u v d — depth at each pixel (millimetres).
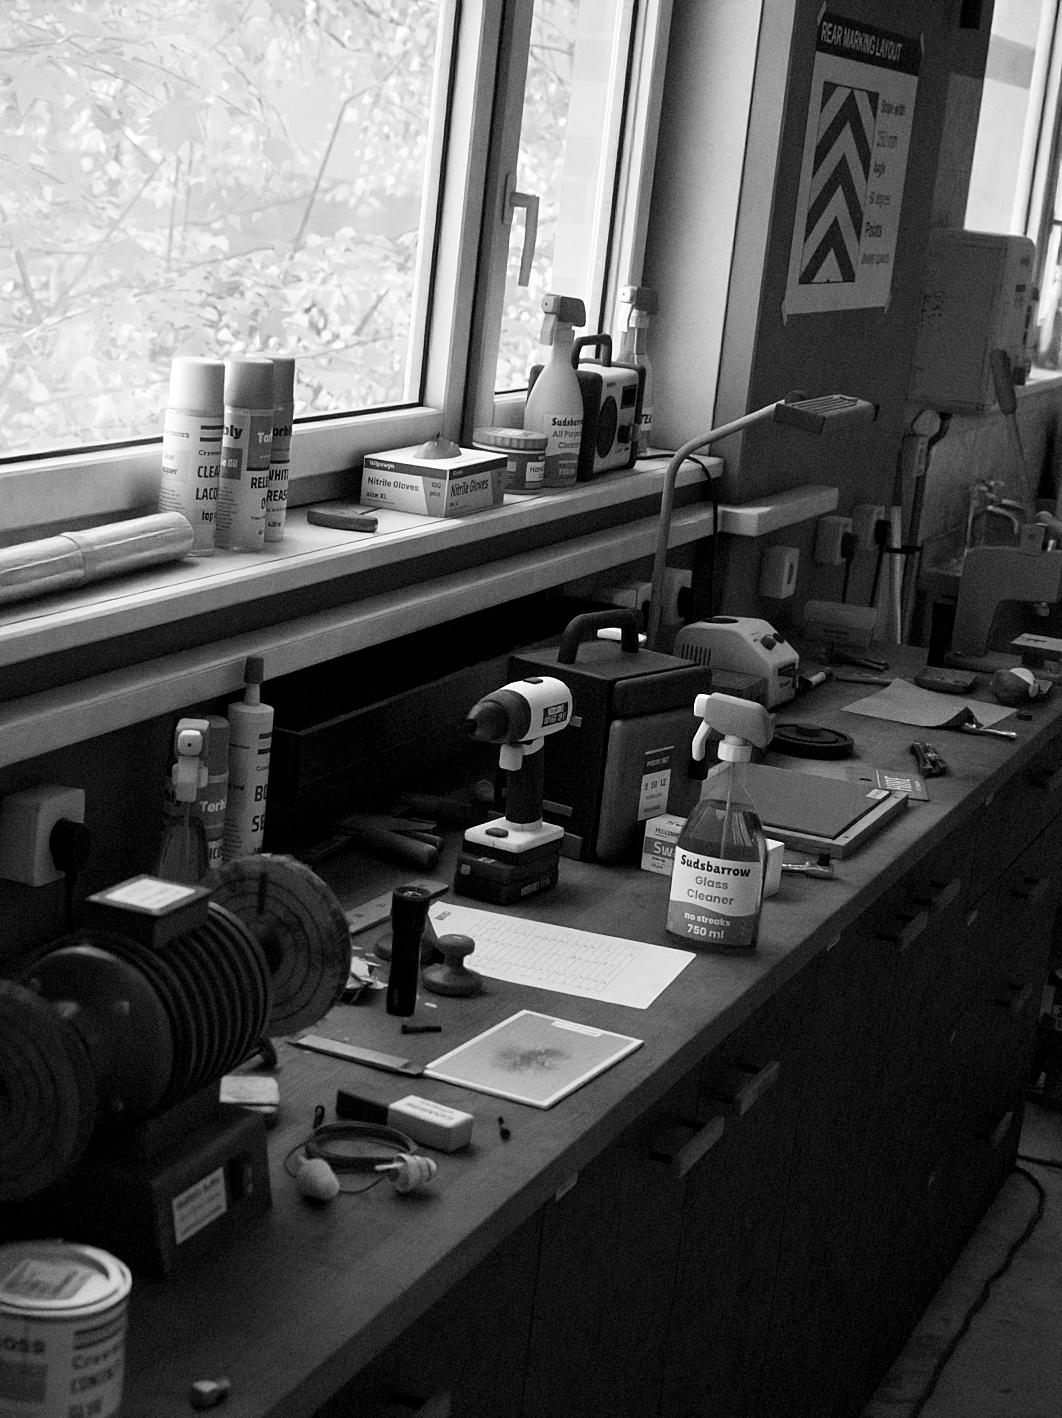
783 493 4589
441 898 2898
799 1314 3301
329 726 2872
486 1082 2344
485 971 2662
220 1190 1961
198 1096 1975
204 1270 1917
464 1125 2194
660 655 3226
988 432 6491
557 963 2713
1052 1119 5153
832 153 4516
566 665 3103
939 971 3773
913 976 3597
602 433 3900
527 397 3865
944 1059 3944
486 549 3519
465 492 3423
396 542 3163
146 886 1958
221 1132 1982
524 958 2718
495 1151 2199
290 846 3038
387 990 2511
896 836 3381
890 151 4878
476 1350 2143
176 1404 1717
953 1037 3980
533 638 3742
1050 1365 4075
